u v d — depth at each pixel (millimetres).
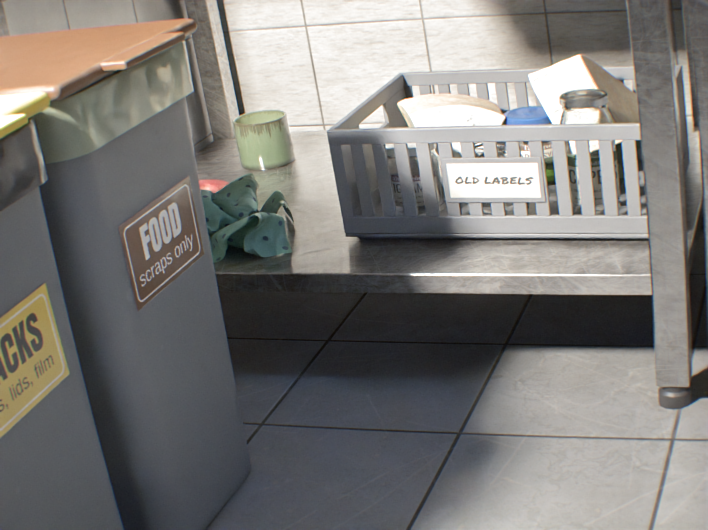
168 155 1275
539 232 1563
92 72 1117
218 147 2173
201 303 1358
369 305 1922
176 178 1294
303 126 2234
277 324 1898
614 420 1500
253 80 2221
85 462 1142
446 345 1758
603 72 1676
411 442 1518
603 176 1502
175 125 1286
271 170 2004
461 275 1511
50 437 1085
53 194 1136
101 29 1311
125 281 1208
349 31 2123
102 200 1163
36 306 1061
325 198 1839
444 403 1600
